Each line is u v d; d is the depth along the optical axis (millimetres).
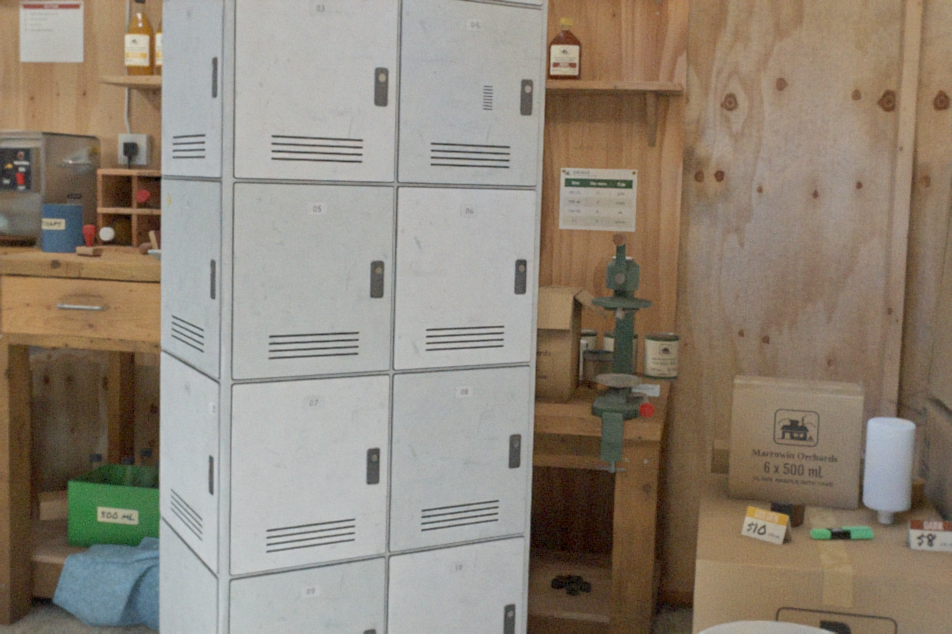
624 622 2449
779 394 2397
